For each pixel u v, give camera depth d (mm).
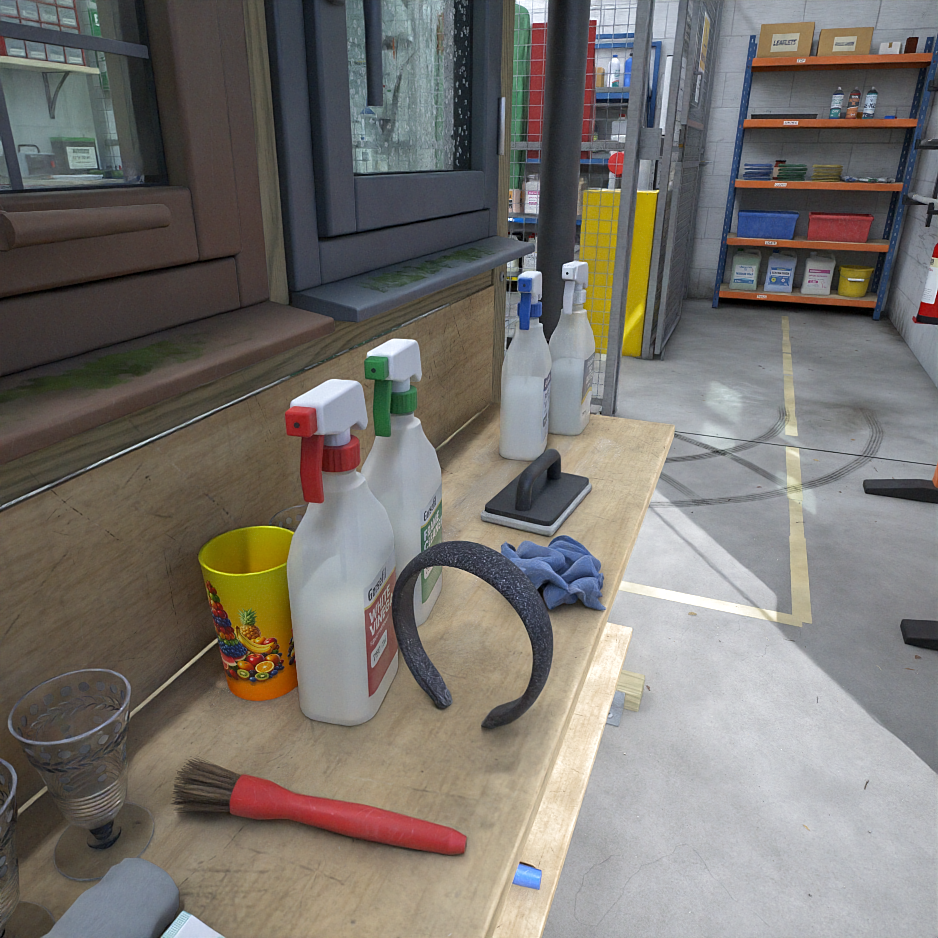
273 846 487
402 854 482
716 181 5507
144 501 579
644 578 1976
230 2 579
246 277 648
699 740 1432
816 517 2319
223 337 576
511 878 483
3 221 377
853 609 1850
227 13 578
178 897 428
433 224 998
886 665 1648
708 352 4240
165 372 495
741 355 4184
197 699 616
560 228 1294
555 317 1355
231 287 632
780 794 1313
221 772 507
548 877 935
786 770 1364
